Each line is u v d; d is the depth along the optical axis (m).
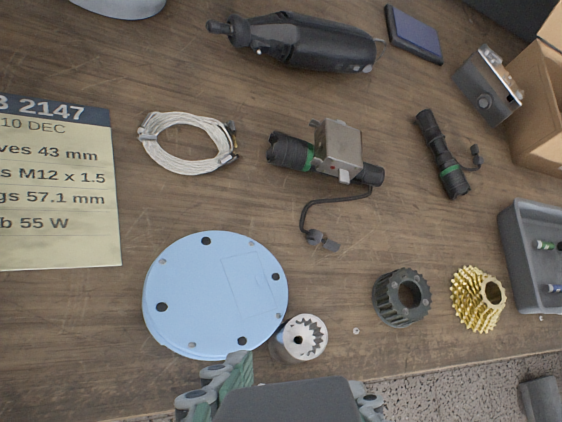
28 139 0.301
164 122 0.363
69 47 0.340
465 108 0.683
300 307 0.393
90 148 0.324
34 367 0.267
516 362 1.868
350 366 0.406
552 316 0.649
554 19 0.677
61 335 0.280
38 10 0.334
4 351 0.260
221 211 0.375
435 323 0.492
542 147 0.675
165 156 0.354
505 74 0.649
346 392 0.093
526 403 1.794
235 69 0.432
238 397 0.092
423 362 0.463
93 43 0.352
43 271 0.284
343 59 0.480
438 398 1.531
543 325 0.626
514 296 0.598
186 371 0.318
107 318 0.298
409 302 0.478
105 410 0.282
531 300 0.569
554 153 0.702
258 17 0.416
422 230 0.529
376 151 0.523
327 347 0.397
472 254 0.576
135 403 0.293
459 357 0.499
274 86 0.456
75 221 0.303
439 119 0.628
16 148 0.295
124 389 0.291
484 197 0.637
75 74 0.336
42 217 0.292
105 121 0.337
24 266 0.277
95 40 0.354
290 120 0.455
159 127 0.361
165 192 0.350
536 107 0.681
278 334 0.340
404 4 0.669
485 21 0.832
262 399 0.090
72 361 0.279
